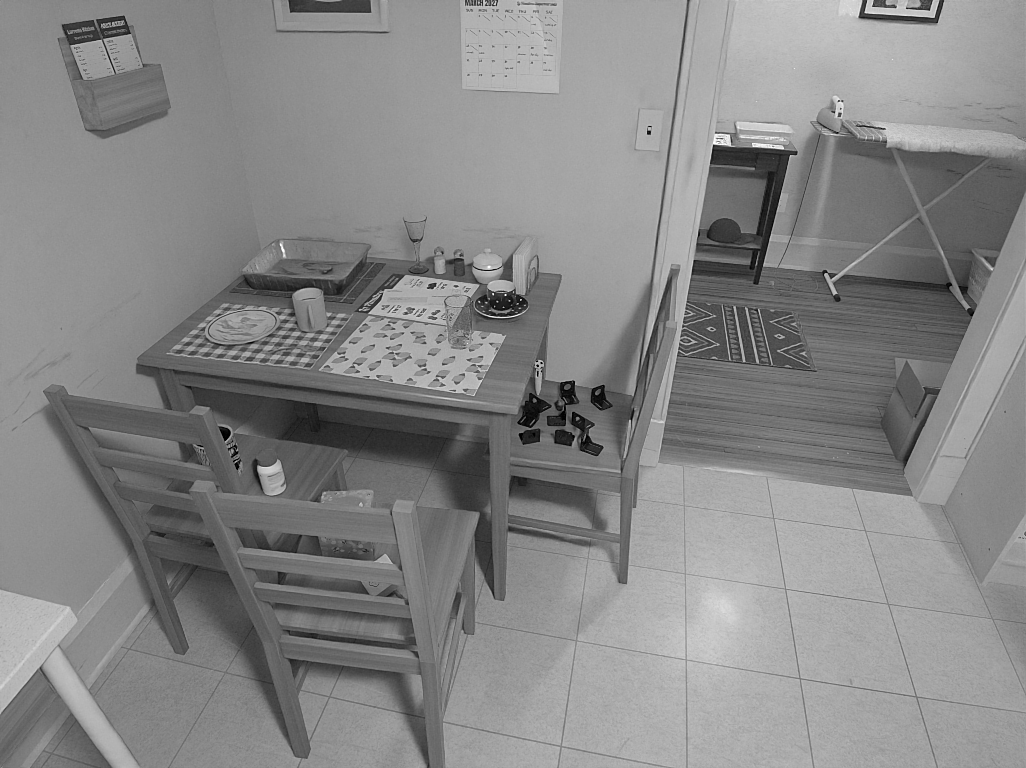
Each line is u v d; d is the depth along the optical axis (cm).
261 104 200.4
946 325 337.9
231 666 174.2
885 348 317.3
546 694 168.8
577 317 218.9
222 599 192.4
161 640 180.2
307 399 164.9
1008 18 305.1
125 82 151.4
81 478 161.0
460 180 201.1
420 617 118.8
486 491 232.4
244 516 106.2
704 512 224.2
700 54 167.1
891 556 207.5
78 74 144.0
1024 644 179.5
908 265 379.8
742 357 308.0
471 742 158.2
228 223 209.0
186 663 174.5
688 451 250.4
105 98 146.2
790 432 261.4
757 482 236.9
